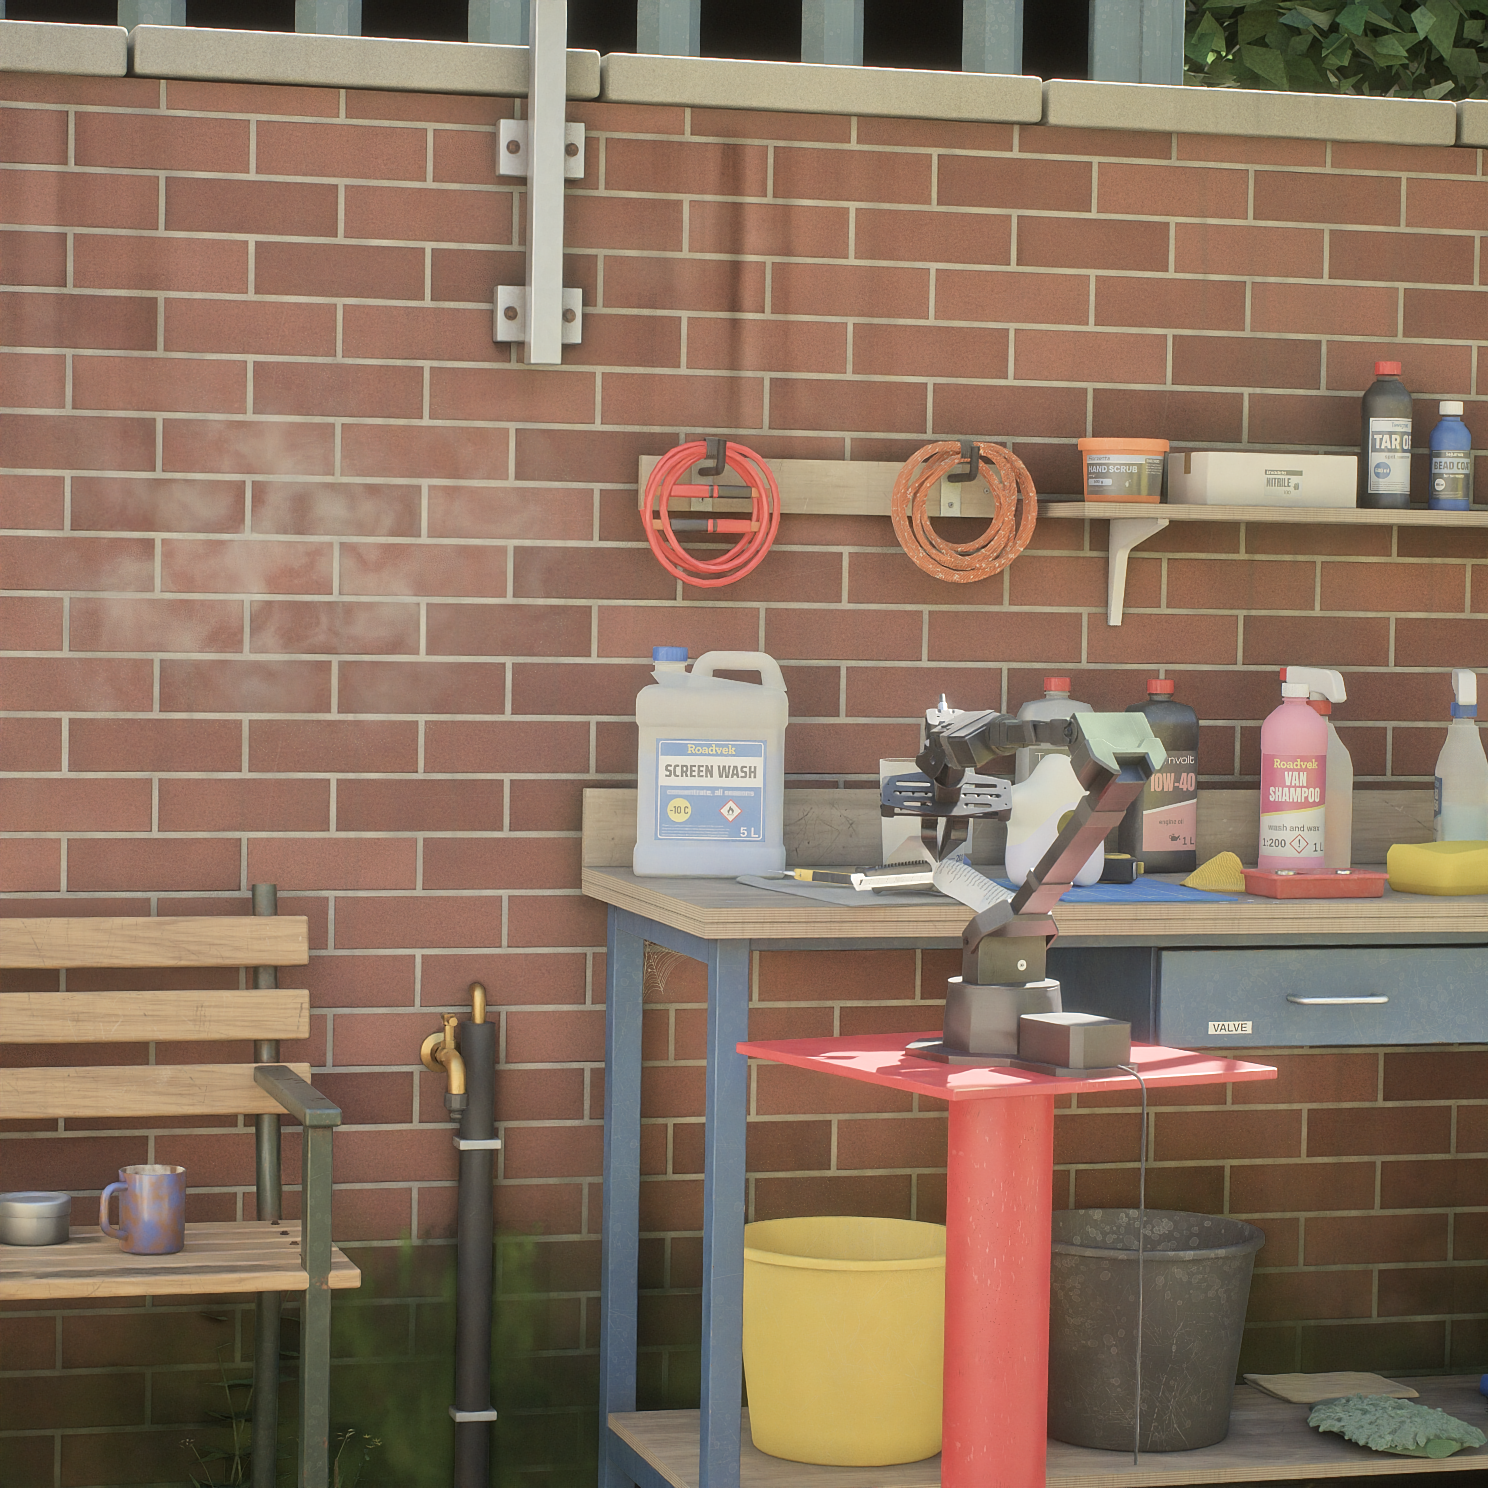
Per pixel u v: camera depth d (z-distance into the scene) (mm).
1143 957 4630
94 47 4721
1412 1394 5113
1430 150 5246
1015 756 5123
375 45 4816
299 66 4791
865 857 5041
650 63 4914
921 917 4451
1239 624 5203
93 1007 4704
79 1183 4809
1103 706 5154
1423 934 4685
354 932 4889
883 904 4433
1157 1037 4602
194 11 5956
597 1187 4994
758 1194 5054
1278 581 5215
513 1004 4951
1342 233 5216
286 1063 4762
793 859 5014
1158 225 5142
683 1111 5021
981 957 4222
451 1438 4956
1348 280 5222
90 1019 4701
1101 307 5126
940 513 5057
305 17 5987
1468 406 5280
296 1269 4417
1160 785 4999
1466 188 5264
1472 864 4740
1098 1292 4740
